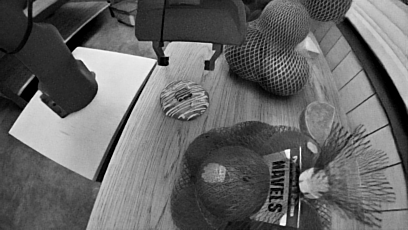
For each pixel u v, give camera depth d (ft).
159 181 0.756
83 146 1.132
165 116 0.944
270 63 0.979
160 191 0.732
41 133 1.117
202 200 0.419
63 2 3.347
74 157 1.075
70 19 4.625
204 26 0.727
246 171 0.386
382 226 0.667
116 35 5.295
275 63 0.946
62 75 0.992
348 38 1.320
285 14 0.739
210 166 0.427
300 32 0.760
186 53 1.252
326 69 1.419
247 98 1.082
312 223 0.341
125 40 5.162
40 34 0.696
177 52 1.249
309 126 0.910
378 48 0.859
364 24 0.999
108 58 1.658
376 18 1.033
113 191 0.697
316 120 0.938
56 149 1.077
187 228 0.495
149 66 1.643
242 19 0.659
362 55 1.129
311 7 0.695
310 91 1.207
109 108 1.337
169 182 0.760
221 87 1.105
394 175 0.708
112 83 1.481
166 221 0.664
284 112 1.060
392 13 0.923
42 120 1.179
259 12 1.421
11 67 3.214
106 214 0.636
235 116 0.998
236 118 0.991
